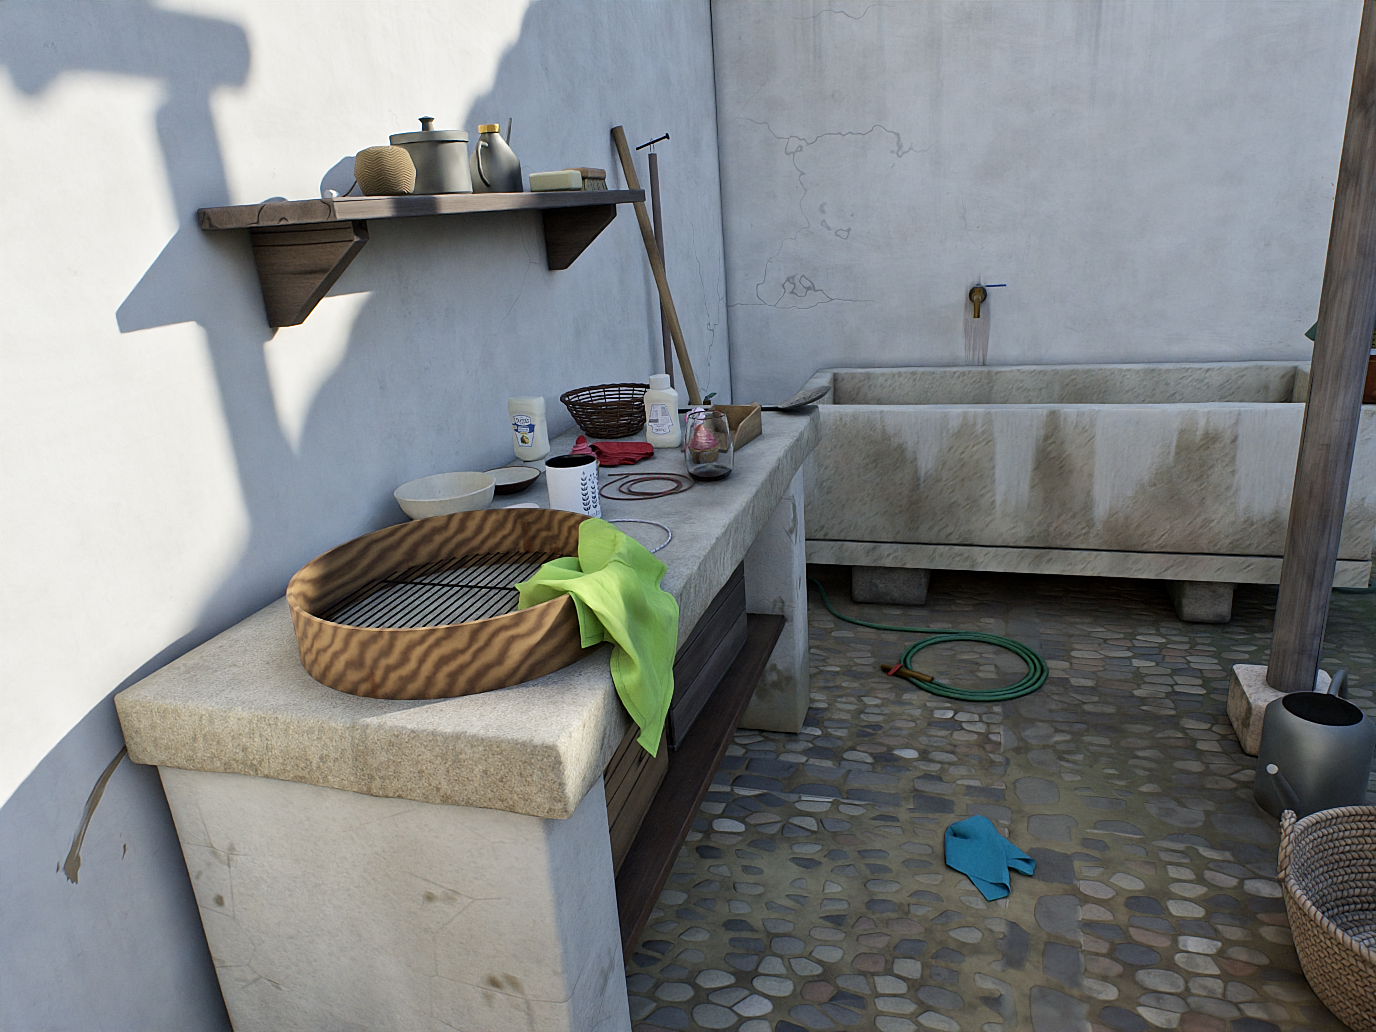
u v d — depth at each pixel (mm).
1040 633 2776
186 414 1154
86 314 1021
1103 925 1683
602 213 2010
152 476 1110
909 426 2767
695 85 3080
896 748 2259
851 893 1803
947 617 2921
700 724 1799
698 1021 1546
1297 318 3011
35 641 978
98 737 1053
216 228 1153
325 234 1206
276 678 1054
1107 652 2638
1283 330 3033
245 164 1233
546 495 1663
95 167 1027
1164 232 3040
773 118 3271
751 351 3567
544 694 977
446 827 985
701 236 3199
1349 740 1813
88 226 1021
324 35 1370
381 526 1540
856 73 3148
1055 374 3188
